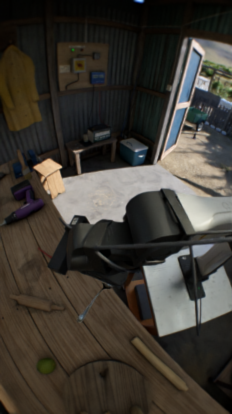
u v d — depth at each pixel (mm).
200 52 1239
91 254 175
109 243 193
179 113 2152
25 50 755
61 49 921
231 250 309
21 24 468
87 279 590
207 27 669
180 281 604
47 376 372
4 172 896
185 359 1103
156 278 602
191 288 587
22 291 525
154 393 378
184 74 1350
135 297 1190
